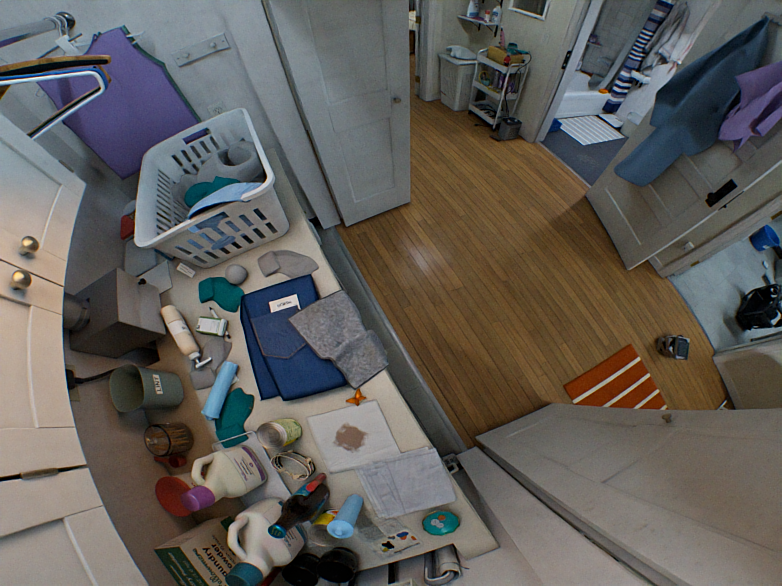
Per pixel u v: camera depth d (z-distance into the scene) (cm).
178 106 70.6
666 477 39.5
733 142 75.3
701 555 16.0
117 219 90.6
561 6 104.8
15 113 33.9
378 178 166.1
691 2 90.9
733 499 22.0
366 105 110.9
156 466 57.8
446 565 47.8
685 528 22.5
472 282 181.4
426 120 247.1
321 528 49.0
